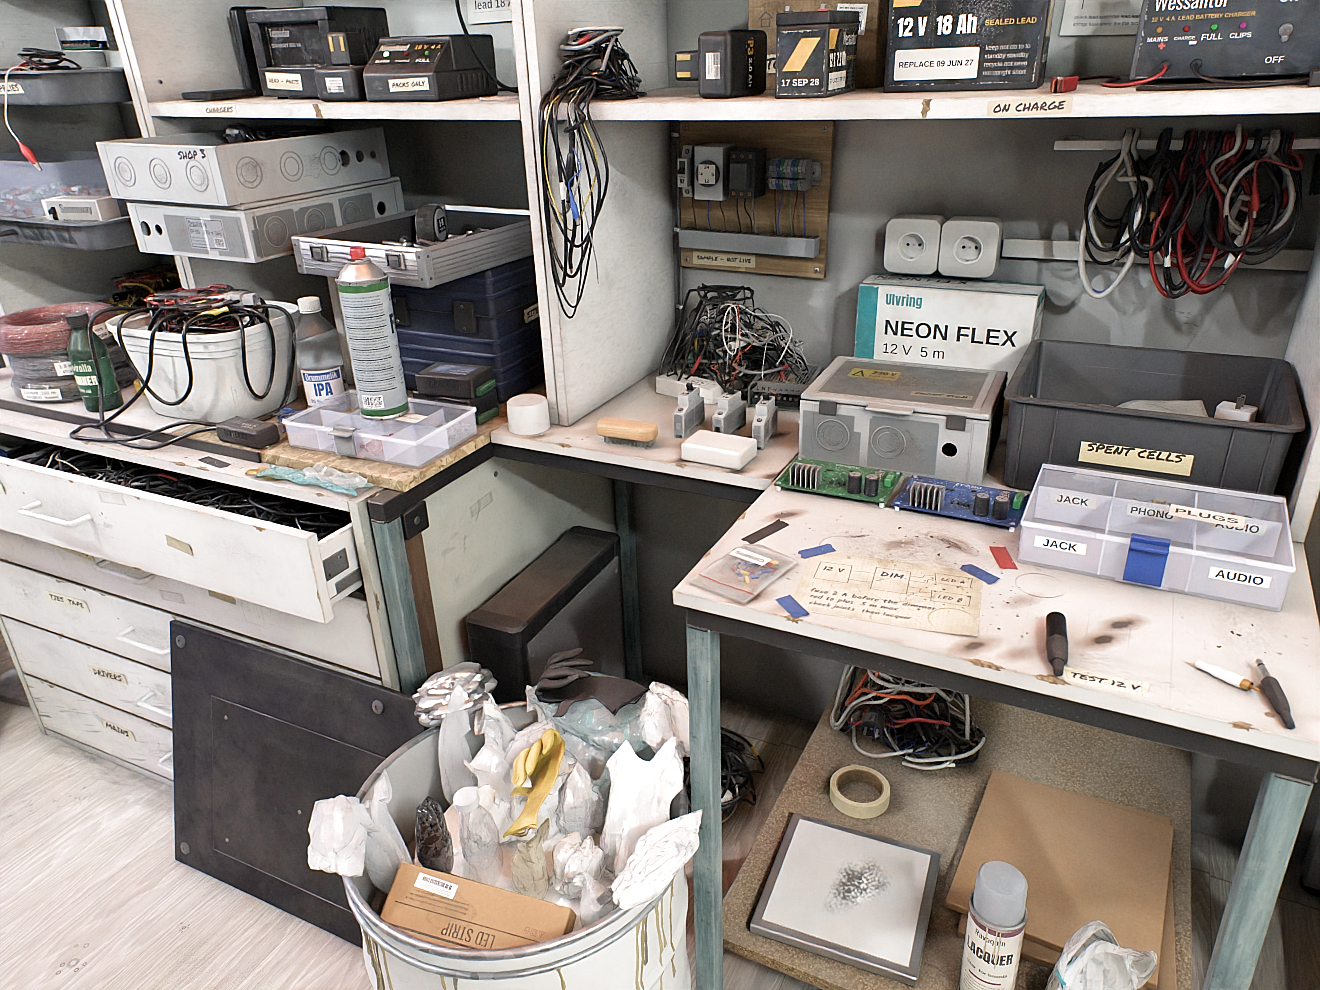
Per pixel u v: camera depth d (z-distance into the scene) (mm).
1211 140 1227
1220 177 1272
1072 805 1479
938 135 1461
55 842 1807
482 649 1515
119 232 1695
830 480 1260
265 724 1578
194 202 1502
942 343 1482
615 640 1794
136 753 1933
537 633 1524
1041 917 1297
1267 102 947
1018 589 1022
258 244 1511
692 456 1356
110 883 1712
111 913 1653
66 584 1785
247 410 1570
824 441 1325
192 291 1586
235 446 1481
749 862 1427
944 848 1440
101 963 1564
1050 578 1040
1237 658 901
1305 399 1141
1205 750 850
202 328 1517
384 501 1323
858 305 1522
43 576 1813
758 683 2058
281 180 1548
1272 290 1347
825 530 1159
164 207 1553
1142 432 1138
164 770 1908
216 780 1657
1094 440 1168
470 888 1094
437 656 1495
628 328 1630
